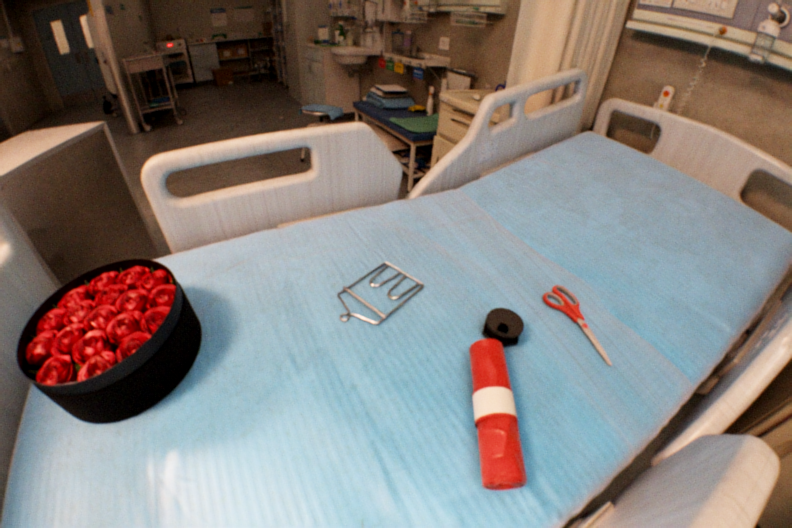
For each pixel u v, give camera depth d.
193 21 5.630
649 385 0.507
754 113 0.815
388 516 0.362
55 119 4.670
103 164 0.941
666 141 1.013
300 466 0.401
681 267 0.678
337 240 0.799
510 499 0.377
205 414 0.443
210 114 4.110
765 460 0.198
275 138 0.744
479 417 0.425
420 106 2.470
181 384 0.476
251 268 0.706
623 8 1.048
